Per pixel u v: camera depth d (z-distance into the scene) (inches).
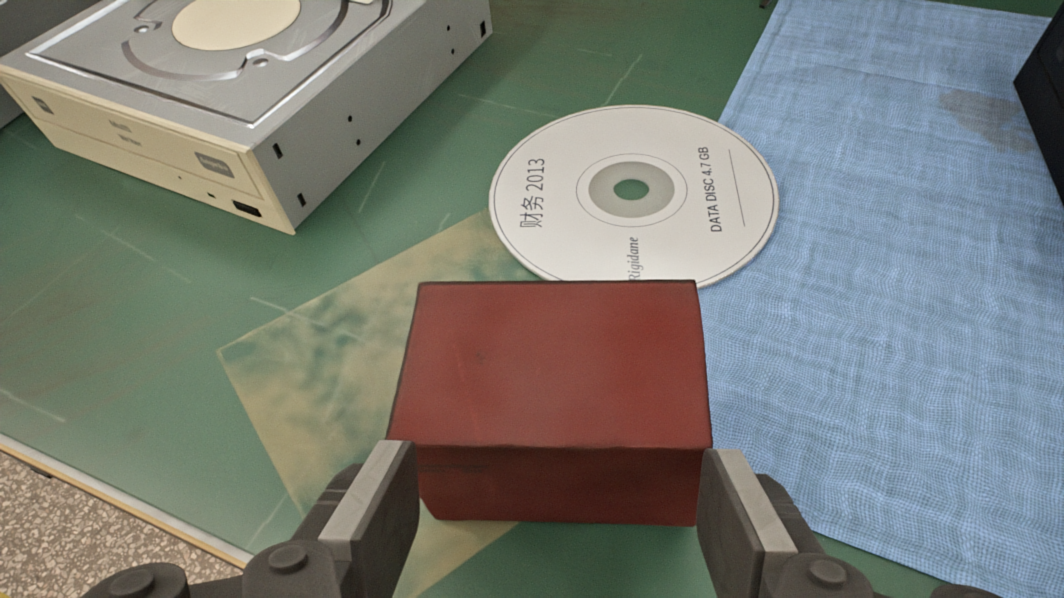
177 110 9.39
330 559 3.51
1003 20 12.67
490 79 12.35
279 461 7.75
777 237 9.50
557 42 13.03
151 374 8.60
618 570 6.82
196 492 7.56
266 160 9.10
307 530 4.09
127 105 9.52
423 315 6.39
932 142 10.61
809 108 11.31
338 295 9.28
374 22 10.67
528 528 7.13
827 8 13.26
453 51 12.32
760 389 7.99
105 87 9.83
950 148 10.50
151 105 9.49
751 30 12.97
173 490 7.59
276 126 9.07
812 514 7.03
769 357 8.26
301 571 3.41
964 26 12.62
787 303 8.75
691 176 10.28
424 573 6.89
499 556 6.96
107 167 11.27
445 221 10.08
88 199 10.78
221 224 10.28
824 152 10.56
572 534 7.07
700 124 11.07
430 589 6.79
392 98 11.14
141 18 11.05
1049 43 10.41
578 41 13.01
